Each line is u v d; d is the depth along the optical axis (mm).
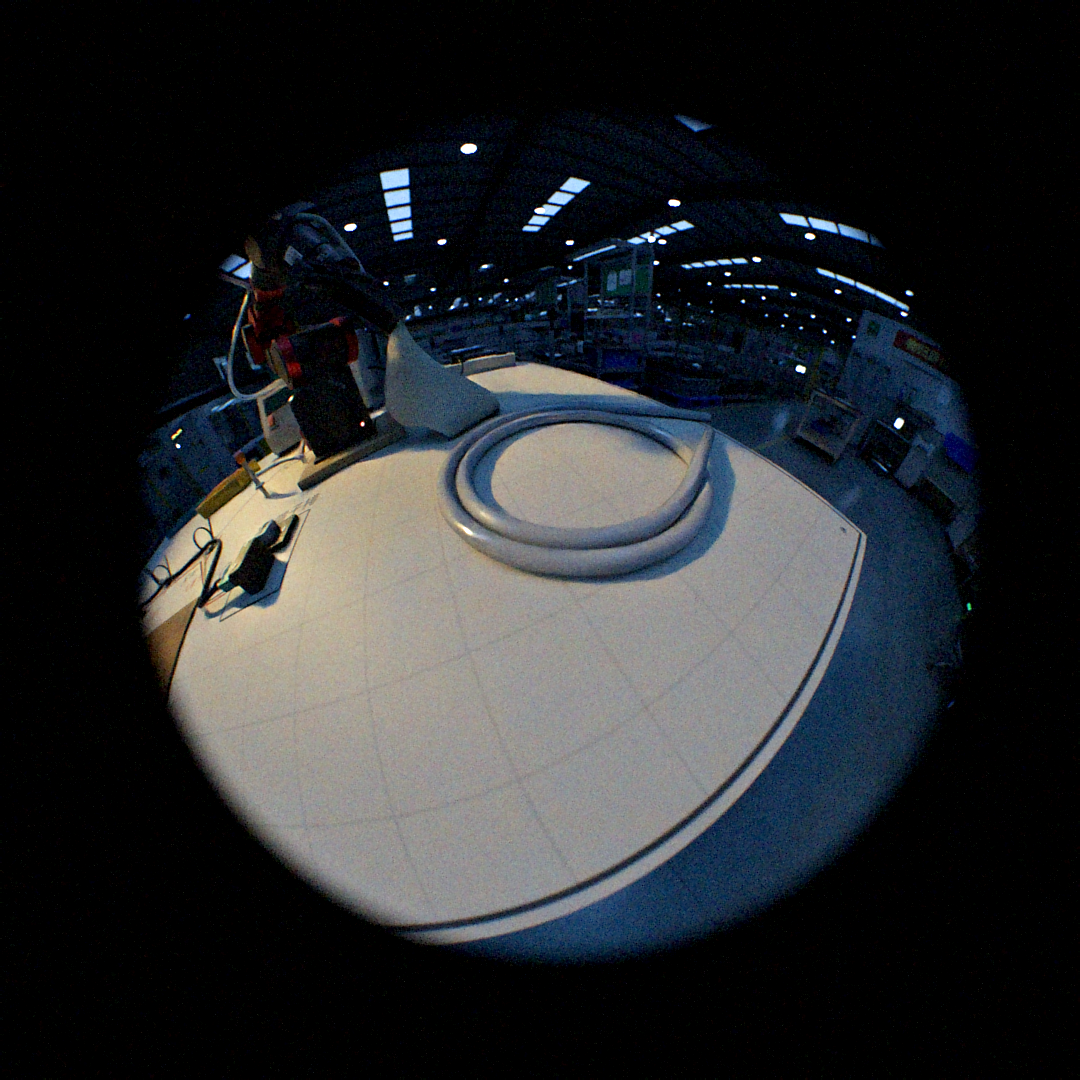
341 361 182
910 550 955
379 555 120
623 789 51
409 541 127
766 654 75
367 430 240
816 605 84
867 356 1608
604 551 103
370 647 83
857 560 98
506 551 106
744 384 3206
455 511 125
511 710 70
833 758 377
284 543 126
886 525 1204
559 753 60
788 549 111
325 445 207
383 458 210
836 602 83
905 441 1625
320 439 199
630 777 53
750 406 3293
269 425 259
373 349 1489
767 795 388
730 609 91
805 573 98
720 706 65
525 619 95
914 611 618
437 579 109
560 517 135
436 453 202
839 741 410
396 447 225
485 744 62
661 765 55
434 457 197
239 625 77
